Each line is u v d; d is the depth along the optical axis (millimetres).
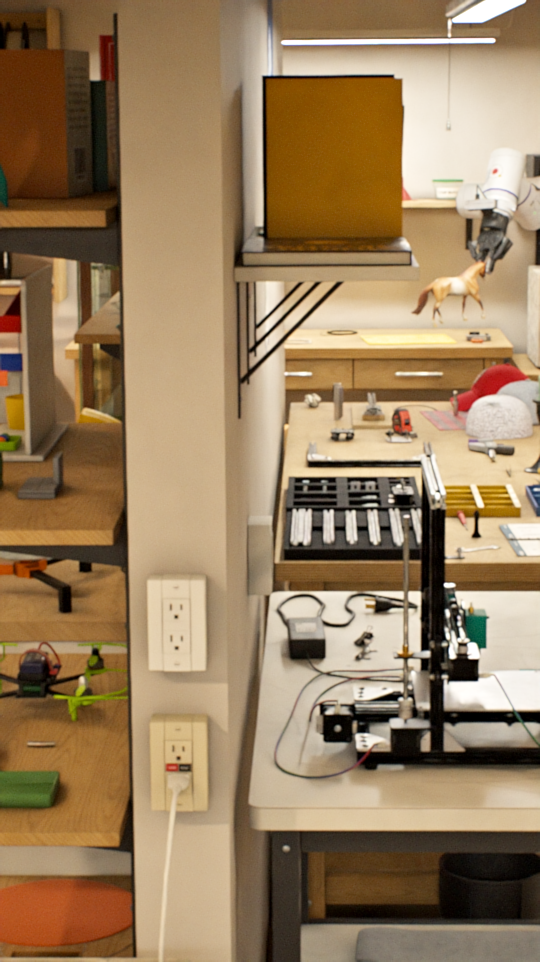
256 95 3776
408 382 7568
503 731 3048
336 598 3859
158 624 2549
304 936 3900
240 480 3012
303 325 8132
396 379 7567
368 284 8096
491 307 8100
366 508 4560
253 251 2813
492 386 6078
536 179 6096
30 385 3132
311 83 3047
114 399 6302
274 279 2805
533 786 2805
